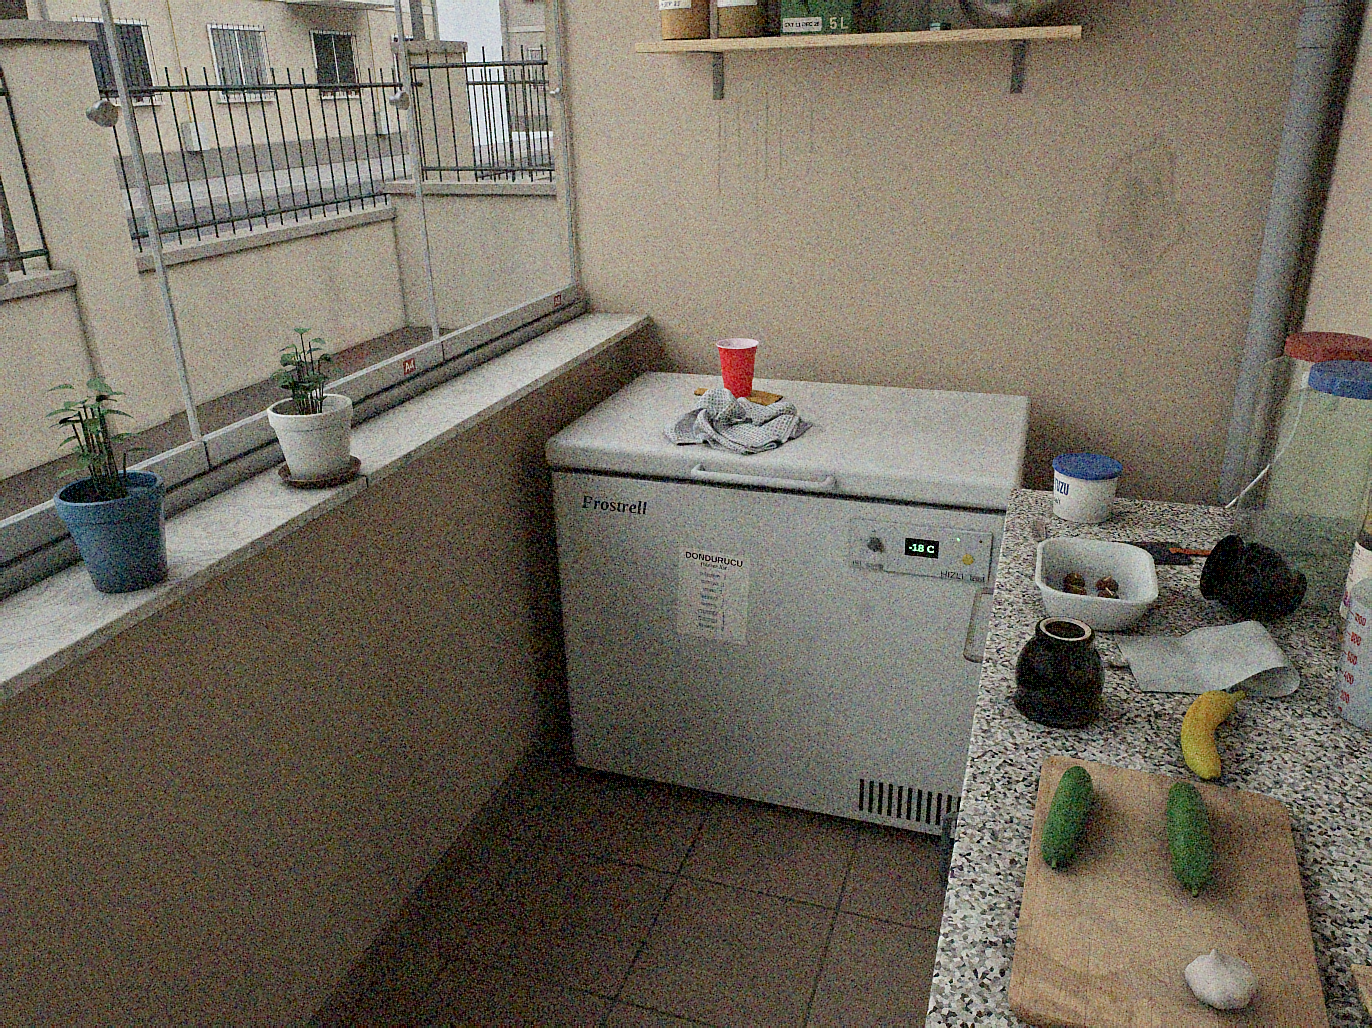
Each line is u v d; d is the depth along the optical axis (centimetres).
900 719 211.5
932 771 213.6
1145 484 243.0
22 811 119.9
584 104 253.0
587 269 268.5
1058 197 226.7
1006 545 158.0
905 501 196.0
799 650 213.3
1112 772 103.7
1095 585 144.1
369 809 186.3
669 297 264.1
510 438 222.0
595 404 262.6
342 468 158.2
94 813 129.5
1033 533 161.9
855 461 197.2
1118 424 240.0
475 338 224.0
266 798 159.7
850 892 210.9
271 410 154.2
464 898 212.0
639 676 228.9
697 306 262.6
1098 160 221.6
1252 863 91.3
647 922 204.7
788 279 252.5
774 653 215.5
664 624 221.7
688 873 217.1
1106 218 225.1
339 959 182.3
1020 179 227.8
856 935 200.3
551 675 254.2
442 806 210.7
